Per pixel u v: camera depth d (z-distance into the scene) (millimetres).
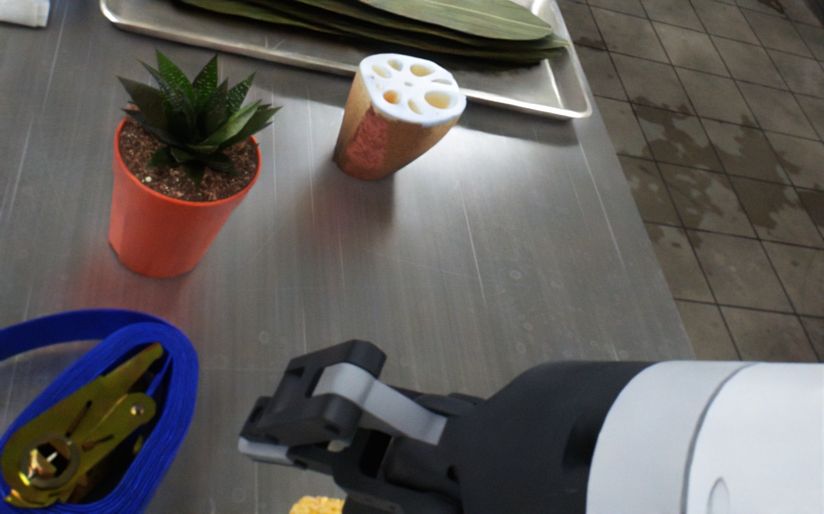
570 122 910
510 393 289
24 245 598
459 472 280
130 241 597
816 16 3379
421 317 670
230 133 564
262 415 359
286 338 617
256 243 666
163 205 566
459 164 806
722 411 238
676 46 2842
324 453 328
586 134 905
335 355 304
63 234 614
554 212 805
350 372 292
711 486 226
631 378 269
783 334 2060
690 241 2181
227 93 596
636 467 241
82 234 620
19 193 625
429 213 750
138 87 571
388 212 734
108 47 757
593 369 284
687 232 2201
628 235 818
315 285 657
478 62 910
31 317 564
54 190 637
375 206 734
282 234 680
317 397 295
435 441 295
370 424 299
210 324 605
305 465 334
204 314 608
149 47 775
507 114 883
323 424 289
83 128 686
